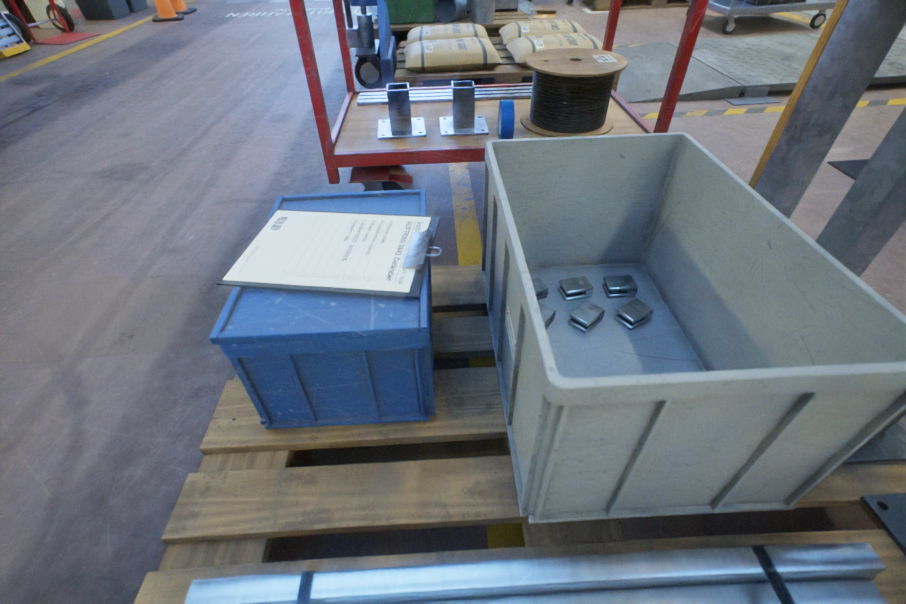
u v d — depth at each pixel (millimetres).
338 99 2509
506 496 670
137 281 1314
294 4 1030
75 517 808
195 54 3334
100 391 1016
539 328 479
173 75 2927
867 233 688
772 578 530
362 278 683
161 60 3213
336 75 2864
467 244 1417
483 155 1295
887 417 485
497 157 874
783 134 824
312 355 646
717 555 549
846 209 705
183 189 1741
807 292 590
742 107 2265
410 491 679
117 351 1107
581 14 4164
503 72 2324
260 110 2401
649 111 2260
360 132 1419
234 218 1570
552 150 870
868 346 512
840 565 541
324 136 1235
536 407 529
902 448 709
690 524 774
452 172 1796
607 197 945
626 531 767
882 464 698
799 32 3364
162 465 877
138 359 1086
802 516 782
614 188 932
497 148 862
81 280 1323
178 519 656
